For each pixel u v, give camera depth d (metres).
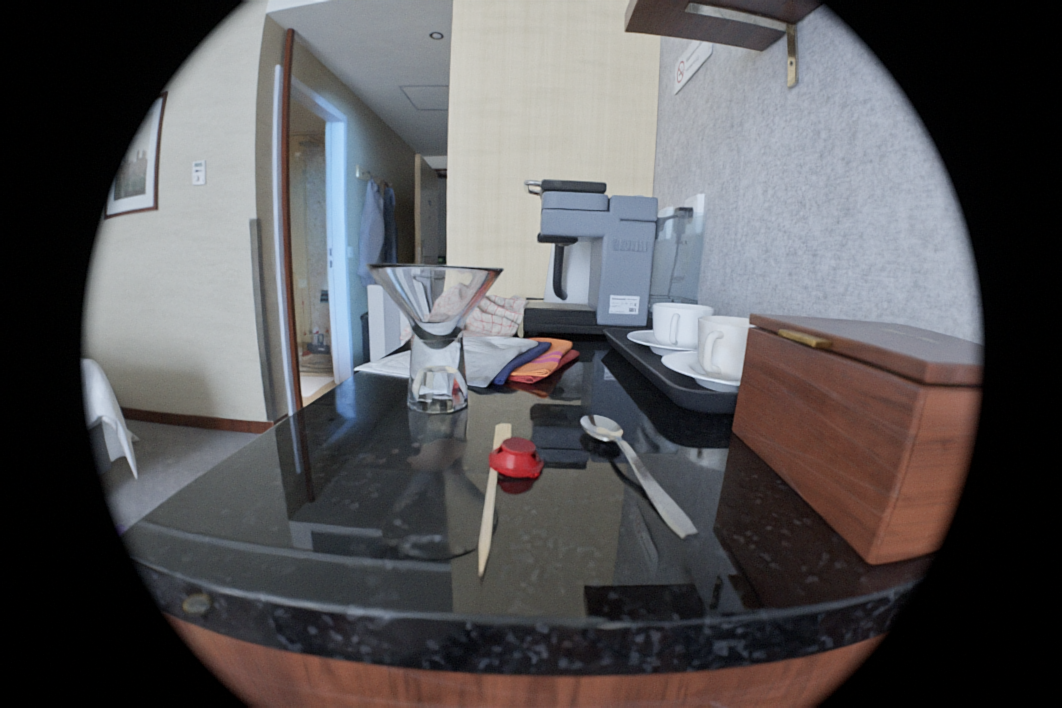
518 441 0.236
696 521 0.186
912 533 0.143
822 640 0.133
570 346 0.530
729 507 0.197
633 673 0.134
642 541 0.171
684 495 0.209
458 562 0.155
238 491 0.188
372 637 0.130
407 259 4.525
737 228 0.642
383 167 3.617
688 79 0.830
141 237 1.904
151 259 1.932
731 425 0.309
